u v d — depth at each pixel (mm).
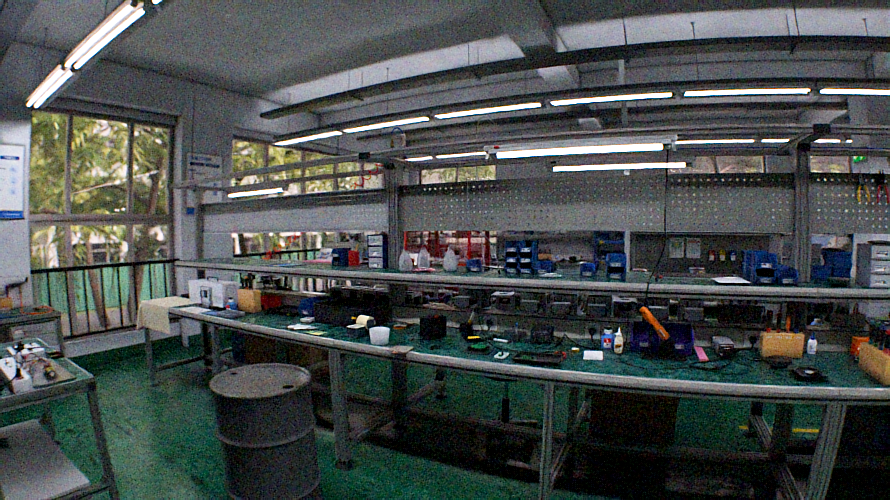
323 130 5309
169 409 3024
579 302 2768
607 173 7510
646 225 2174
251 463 1657
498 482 2246
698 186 2037
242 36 3706
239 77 4808
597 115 5658
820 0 2549
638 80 4626
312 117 6681
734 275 2141
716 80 3308
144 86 4149
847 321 1798
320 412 3197
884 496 1490
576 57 3643
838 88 2753
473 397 3537
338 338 2392
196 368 4073
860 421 1897
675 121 6889
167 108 4445
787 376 1468
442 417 2771
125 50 3579
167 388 3460
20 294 3043
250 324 2688
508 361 1950
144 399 3160
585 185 2312
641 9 3254
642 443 2254
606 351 2040
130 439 2461
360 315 2534
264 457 1667
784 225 1843
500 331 2520
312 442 1875
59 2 2464
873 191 1591
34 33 2797
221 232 3812
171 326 4735
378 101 6237
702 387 1516
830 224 1710
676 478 2109
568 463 2396
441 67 4886
